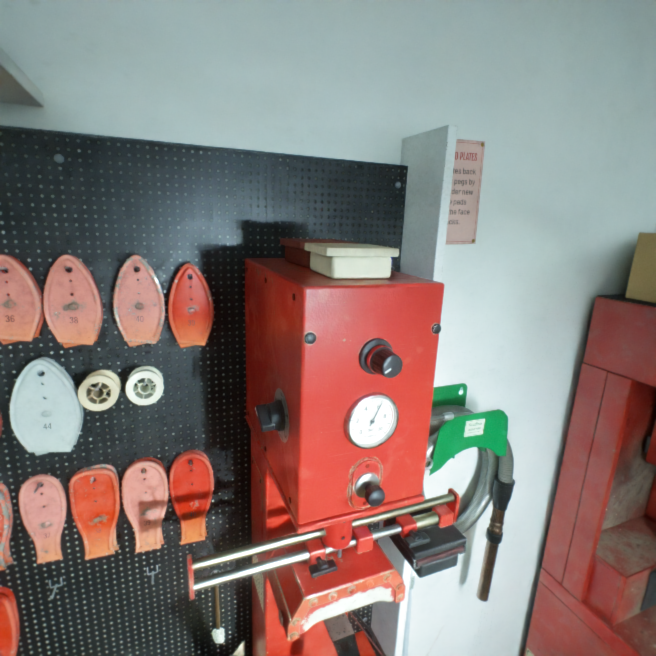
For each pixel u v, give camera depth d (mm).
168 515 761
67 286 595
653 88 1003
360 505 492
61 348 629
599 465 1074
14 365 611
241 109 671
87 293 606
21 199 567
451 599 1185
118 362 672
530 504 1218
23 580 691
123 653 795
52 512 677
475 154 855
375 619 1014
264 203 691
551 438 1181
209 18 624
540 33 847
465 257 912
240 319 723
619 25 918
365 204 760
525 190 930
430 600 1151
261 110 683
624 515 1241
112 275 631
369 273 466
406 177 778
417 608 1138
